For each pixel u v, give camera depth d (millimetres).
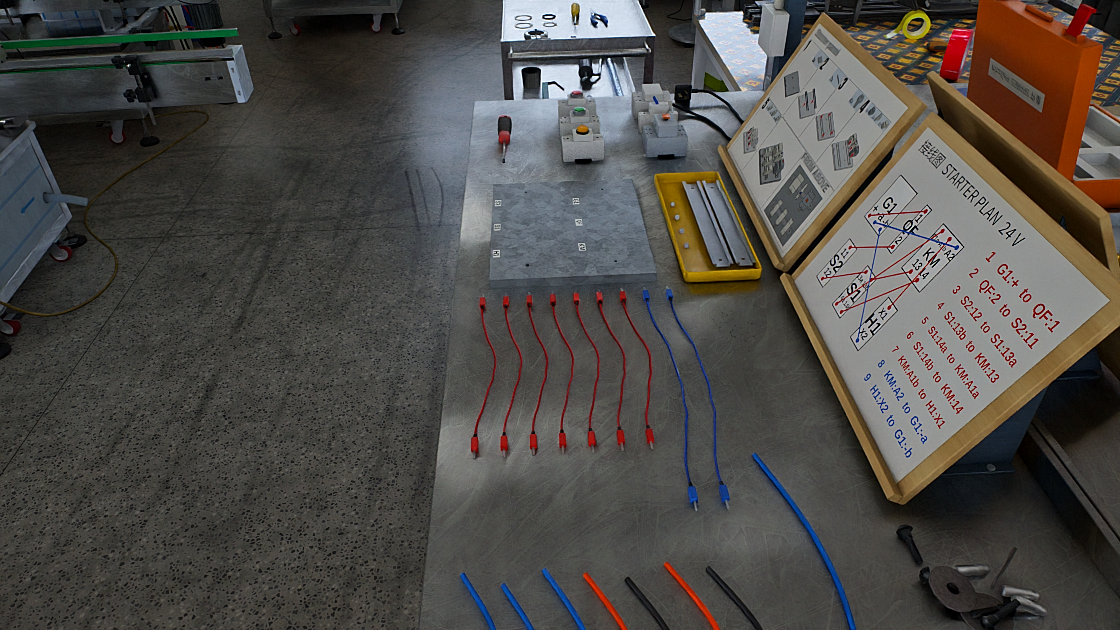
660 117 1665
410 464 2113
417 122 3971
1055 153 1398
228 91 2748
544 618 810
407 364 2448
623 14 2735
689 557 865
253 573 1847
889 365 995
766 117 1540
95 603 1792
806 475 956
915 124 1782
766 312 1223
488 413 1055
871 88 1255
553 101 1937
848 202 1290
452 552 877
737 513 912
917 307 988
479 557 871
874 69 1268
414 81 4441
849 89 1311
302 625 1736
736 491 939
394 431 2214
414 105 4154
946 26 2685
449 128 3903
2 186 2617
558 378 1109
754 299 1252
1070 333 787
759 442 1002
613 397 1075
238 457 2146
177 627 1739
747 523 901
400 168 3555
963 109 1142
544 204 1480
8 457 2164
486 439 1016
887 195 1122
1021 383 817
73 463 2141
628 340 1174
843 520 901
